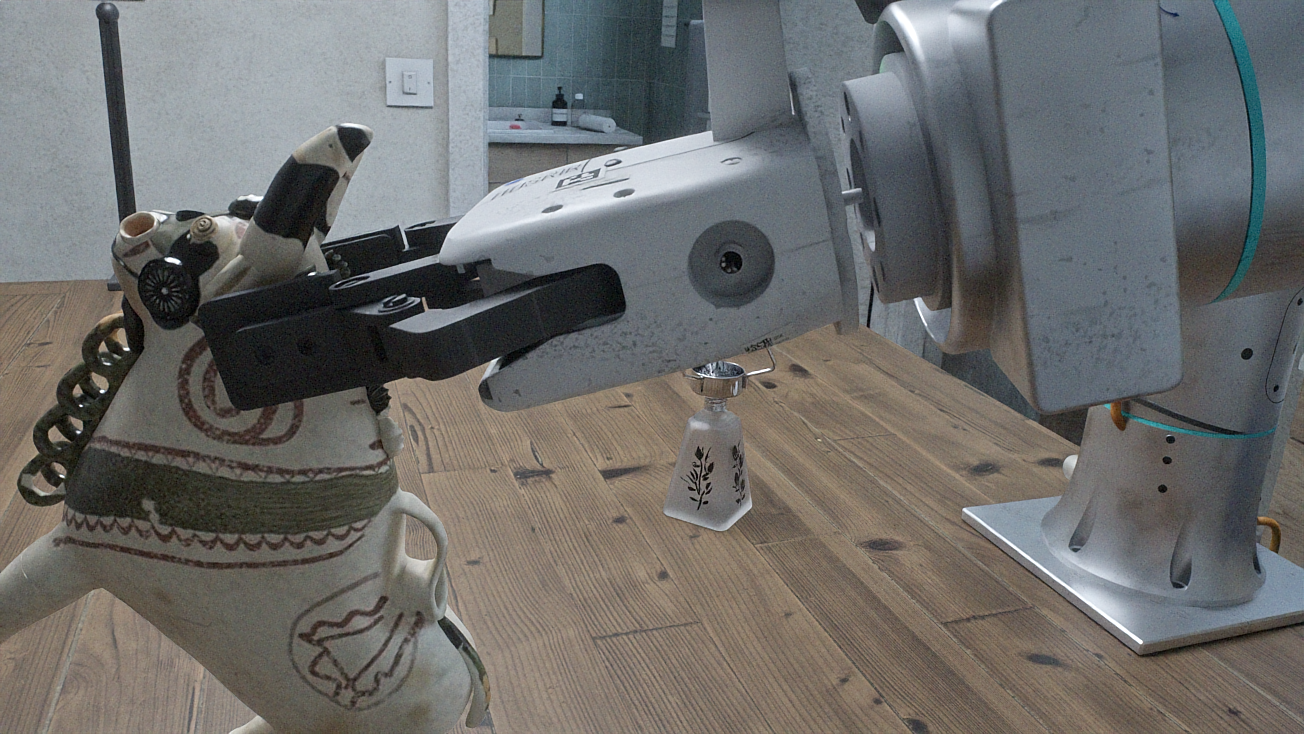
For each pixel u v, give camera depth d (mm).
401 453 902
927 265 266
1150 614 685
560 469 887
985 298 251
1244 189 235
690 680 610
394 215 1972
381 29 1859
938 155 239
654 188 247
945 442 992
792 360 1214
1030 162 219
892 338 2407
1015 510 830
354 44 1853
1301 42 228
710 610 685
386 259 324
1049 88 213
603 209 244
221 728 546
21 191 1768
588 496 840
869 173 263
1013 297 234
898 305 2374
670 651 637
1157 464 696
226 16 1777
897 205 256
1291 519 1889
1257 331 653
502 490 842
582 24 4313
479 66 1917
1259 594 717
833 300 253
